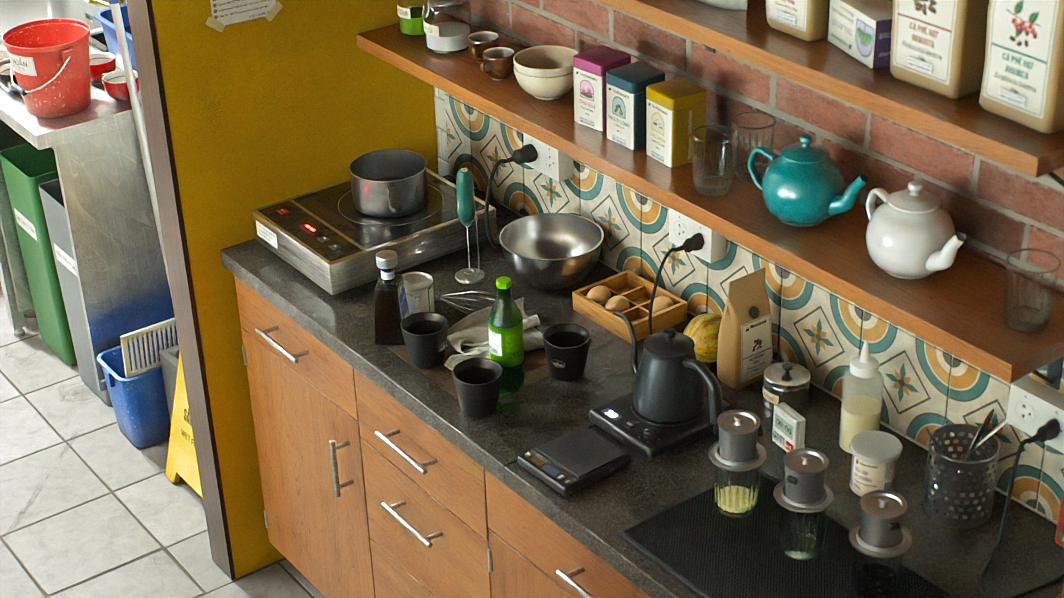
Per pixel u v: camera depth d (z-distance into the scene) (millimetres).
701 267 3281
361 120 3814
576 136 3136
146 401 4544
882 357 2941
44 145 4302
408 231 3517
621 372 3172
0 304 5350
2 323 5243
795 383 3009
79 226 4450
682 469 2892
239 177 3678
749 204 2868
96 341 4615
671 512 2768
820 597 2581
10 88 4501
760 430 2685
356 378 3354
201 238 3679
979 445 2762
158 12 3412
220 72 3550
